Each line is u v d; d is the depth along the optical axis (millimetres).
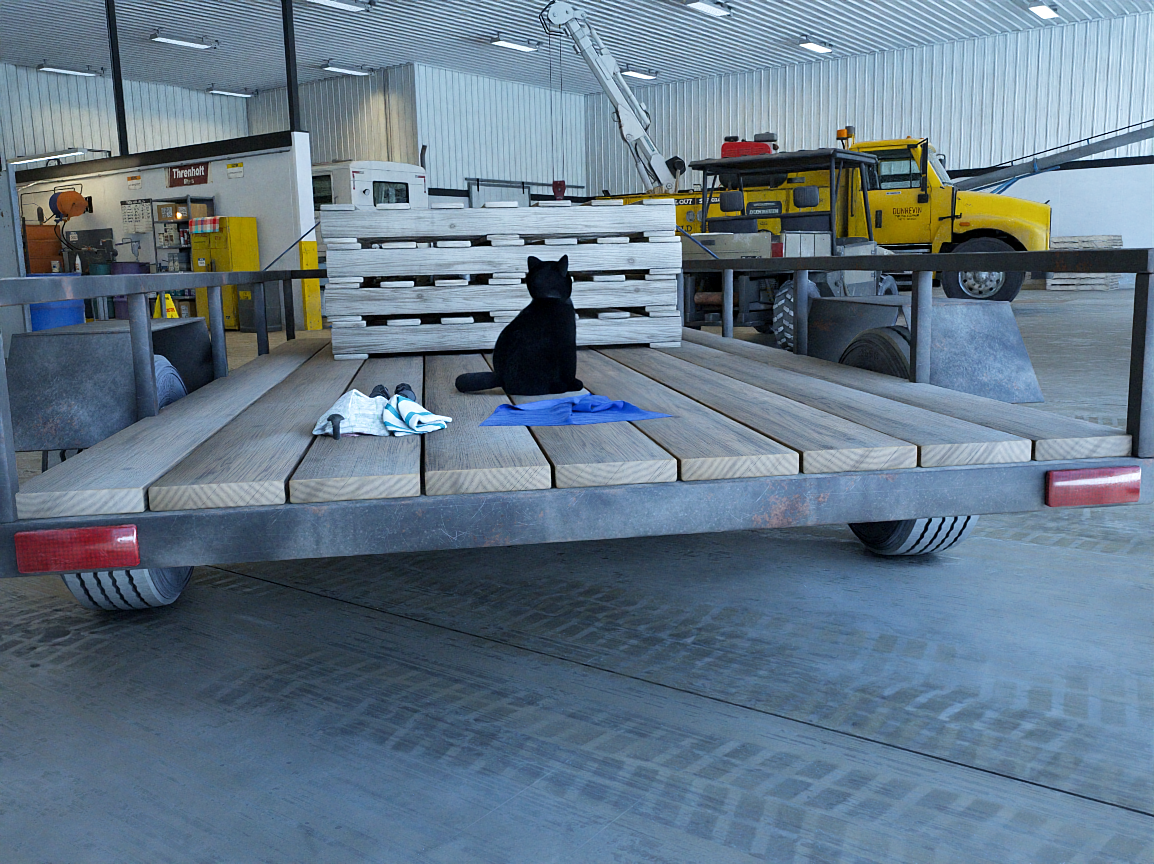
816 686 2074
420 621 2517
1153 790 1647
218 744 1889
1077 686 2044
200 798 1698
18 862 1529
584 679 2138
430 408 2206
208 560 1484
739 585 2724
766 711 1965
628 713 1972
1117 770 1712
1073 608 2487
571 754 1814
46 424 2193
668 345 3582
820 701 2003
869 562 2898
